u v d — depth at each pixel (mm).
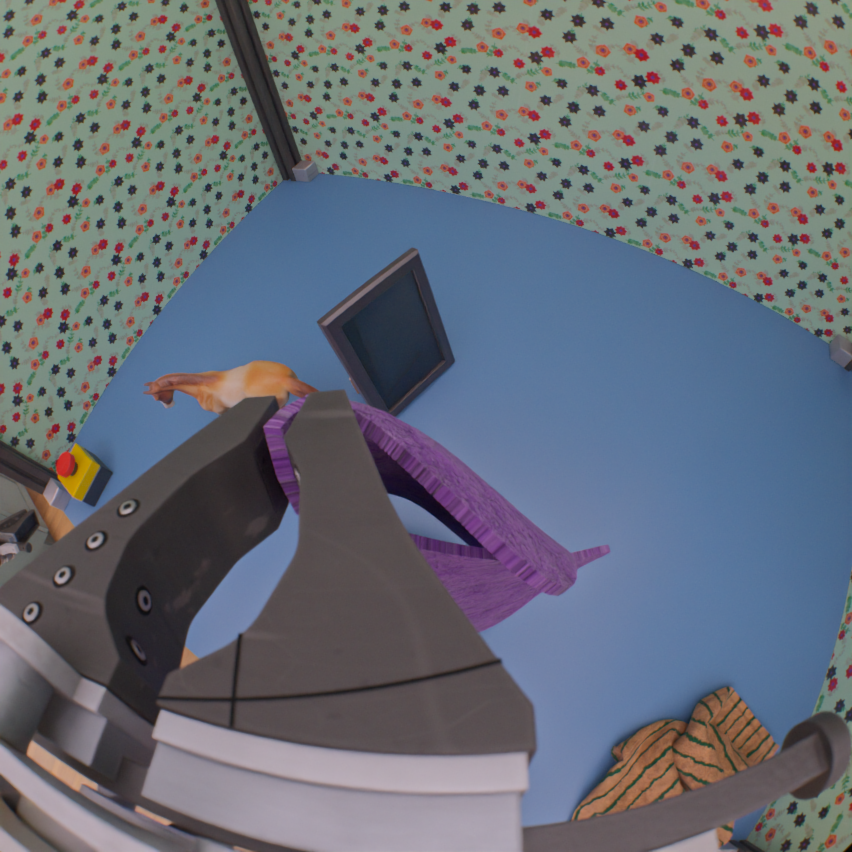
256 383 448
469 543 307
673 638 389
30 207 374
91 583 51
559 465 499
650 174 508
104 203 497
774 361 518
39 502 1409
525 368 561
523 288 620
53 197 404
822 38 156
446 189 741
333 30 490
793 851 129
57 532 1333
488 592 213
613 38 348
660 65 348
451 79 520
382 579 52
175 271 704
